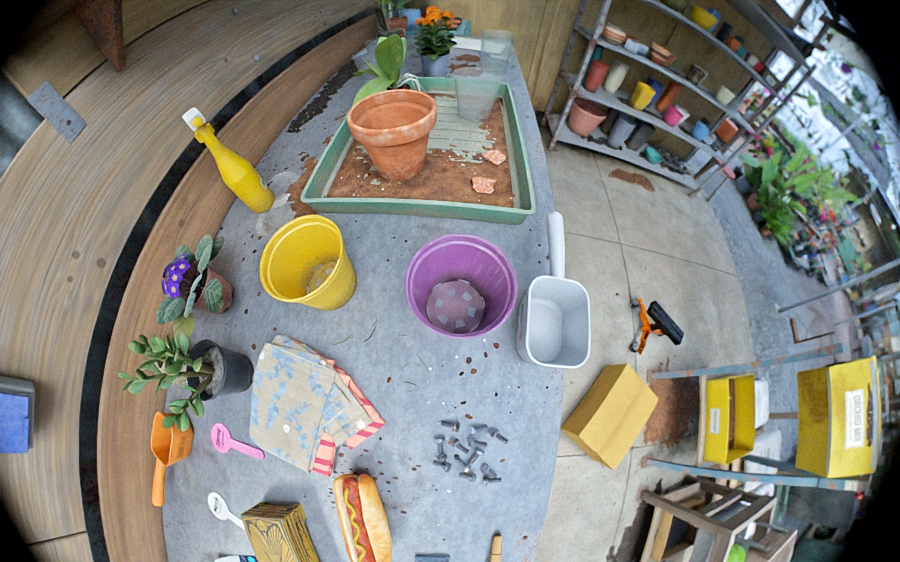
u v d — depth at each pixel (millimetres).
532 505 238
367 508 207
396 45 326
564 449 949
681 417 932
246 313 343
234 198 440
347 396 287
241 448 258
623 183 1603
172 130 245
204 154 323
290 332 333
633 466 867
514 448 273
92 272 150
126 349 203
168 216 278
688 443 860
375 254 380
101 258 165
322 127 528
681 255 1353
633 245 1375
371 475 260
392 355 322
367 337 332
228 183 326
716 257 1354
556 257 296
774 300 1174
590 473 885
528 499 242
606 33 791
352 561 175
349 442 271
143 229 290
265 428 253
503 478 257
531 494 245
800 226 1272
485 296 334
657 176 1681
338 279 280
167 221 277
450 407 296
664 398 992
